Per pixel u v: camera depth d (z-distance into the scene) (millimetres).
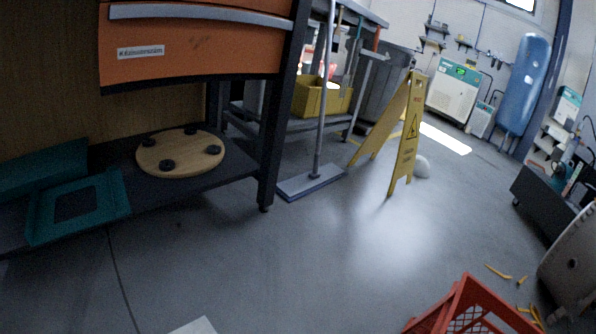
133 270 492
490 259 748
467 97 2854
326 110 1225
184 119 939
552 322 373
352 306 549
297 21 480
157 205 526
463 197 1193
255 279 579
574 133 869
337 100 1249
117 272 467
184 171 620
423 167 1281
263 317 487
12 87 329
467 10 2763
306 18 491
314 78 1450
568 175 790
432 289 613
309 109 1121
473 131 3029
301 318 501
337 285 604
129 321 373
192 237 649
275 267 626
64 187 445
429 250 773
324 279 617
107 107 661
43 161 446
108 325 340
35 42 337
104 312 362
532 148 2568
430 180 1292
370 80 1543
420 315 476
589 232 343
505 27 2352
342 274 641
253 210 812
